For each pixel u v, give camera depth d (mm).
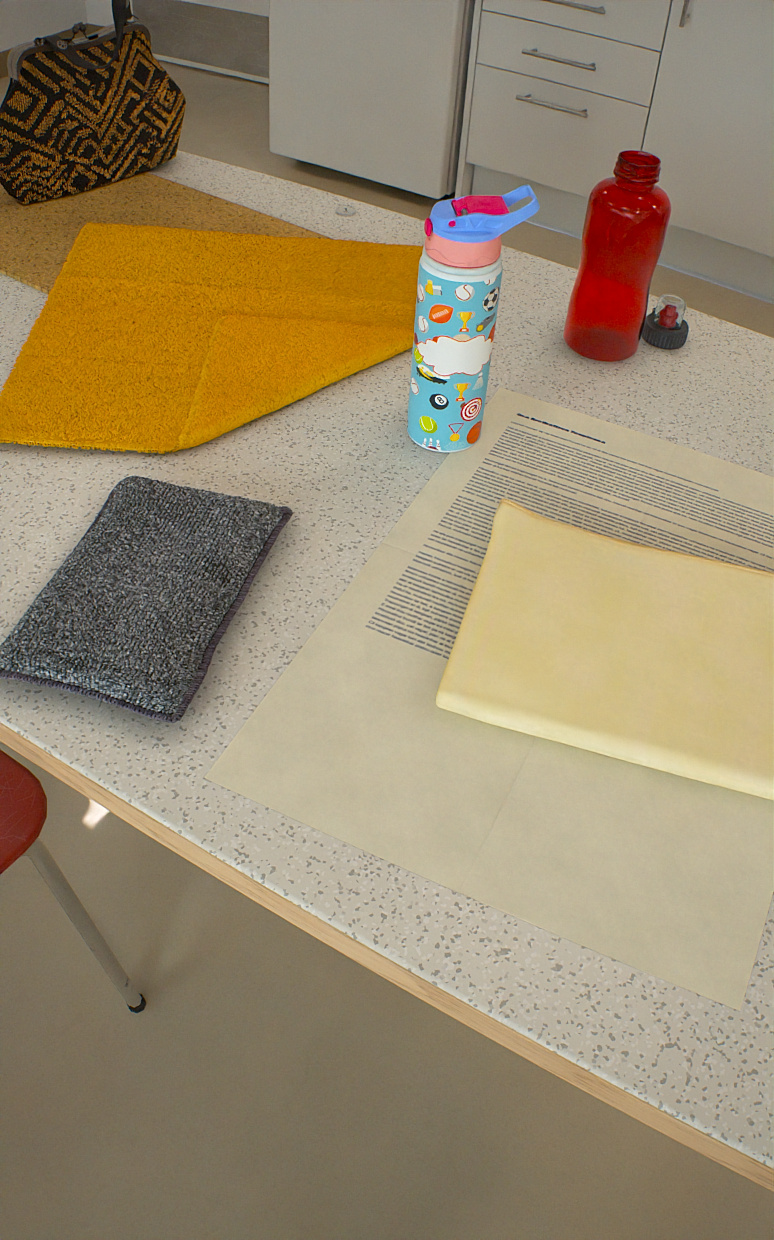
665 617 709
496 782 630
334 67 2732
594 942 558
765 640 700
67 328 935
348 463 840
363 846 593
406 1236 1079
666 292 2626
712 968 549
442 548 775
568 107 2526
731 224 2497
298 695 669
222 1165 1123
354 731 651
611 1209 1108
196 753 632
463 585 748
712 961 552
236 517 747
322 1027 1249
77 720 644
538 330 1008
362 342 944
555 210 2804
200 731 644
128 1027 1231
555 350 984
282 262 1044
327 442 859
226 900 1364
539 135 2618
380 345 941
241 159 3086
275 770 627
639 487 841
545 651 680
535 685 660
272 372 897
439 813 612
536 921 565
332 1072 1209
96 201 1163
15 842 889
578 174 2632
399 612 726
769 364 996
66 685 644
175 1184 1103
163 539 723
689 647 691
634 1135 1170
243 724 650
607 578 732
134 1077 1188
